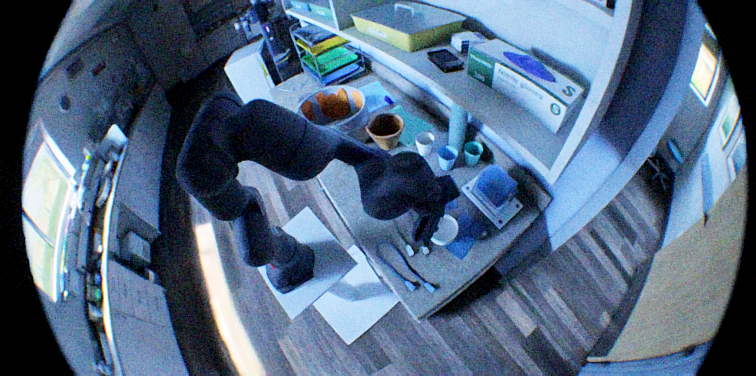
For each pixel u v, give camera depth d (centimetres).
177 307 158.7
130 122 234.5
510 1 45.1
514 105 44.2
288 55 340.1
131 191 171.7
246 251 53.9
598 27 28.7
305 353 139.4
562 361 107.3
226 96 37.8
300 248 82.1
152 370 77.1
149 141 251.5
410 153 53.2
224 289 169.1
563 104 34.0
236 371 128.7
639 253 129.6
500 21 52.8
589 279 135.2
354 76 141.0
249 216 59.1
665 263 79.5
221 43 449.4
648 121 28.6
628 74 28.9
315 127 42.1
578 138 26.4
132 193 172.7
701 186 67.4
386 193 54.1
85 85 106.5
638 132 33.4
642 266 115.6
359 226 88.6
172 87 457.9
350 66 142.7
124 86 224.7
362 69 139.2
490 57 42.7
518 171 83.3
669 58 15.1
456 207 87.8
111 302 77.0
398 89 128.2
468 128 97.0
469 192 89.4
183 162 28.6
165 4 277.9
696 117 78.3
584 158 54.7
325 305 157.3
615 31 12.6
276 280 80.6
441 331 140.2
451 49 58.3
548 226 83.9
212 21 416.4
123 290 100.3
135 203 173.4
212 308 159.5
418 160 51.8
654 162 170.4
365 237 86.1
